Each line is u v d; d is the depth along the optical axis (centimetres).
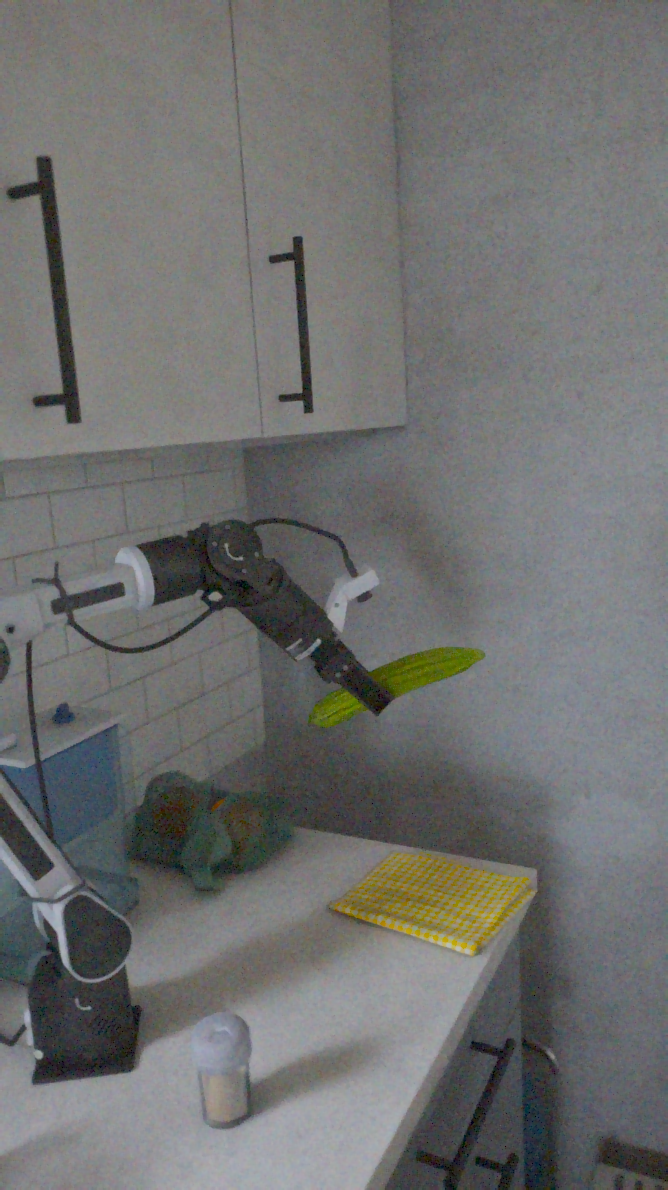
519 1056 114.8
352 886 109.7
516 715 146.3
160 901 109.0
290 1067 79.5
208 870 108.8
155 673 139.8
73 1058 80.7
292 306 109.5
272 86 103.6
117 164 80.6
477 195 132.3
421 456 144.7
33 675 117.0
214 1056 71.2
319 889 109.5
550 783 146.0
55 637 120.3
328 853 118.4
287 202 107.6
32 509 115.8
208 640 152.3
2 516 111.4
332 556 155.9
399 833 161.2
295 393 106.5
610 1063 151.3
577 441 133.0
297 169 109.4
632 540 132.3
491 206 131.7
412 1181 81.2
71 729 99.0
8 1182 69.1
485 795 151.8
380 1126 72.3
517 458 137.6
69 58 74.9
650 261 123.6
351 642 157.7
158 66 85.2
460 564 145.4
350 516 152.7
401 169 136.7
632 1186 142.6
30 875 75.5
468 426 140.1
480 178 131.6
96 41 77.7
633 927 144.5
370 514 150.9
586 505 134.3
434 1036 82.3
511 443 137.5
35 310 72.5
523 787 148.3
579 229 126.9
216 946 98.8
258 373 103.3
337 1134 71.7
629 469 130.4
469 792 153.1
